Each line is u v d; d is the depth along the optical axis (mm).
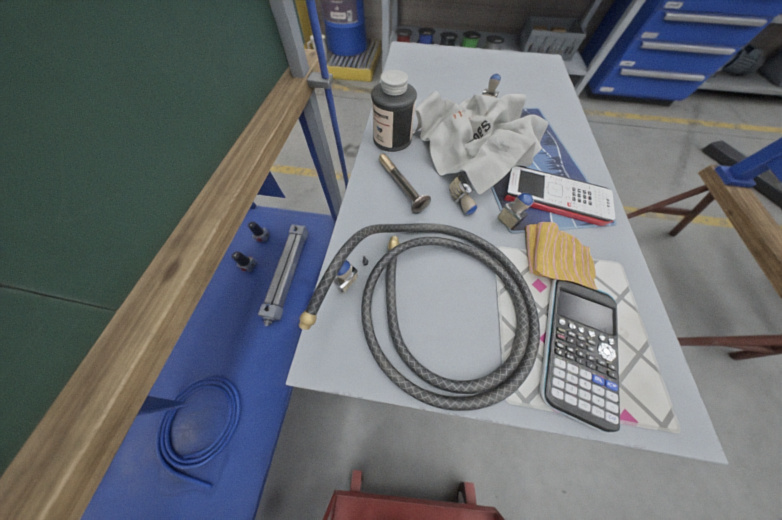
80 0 199
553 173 475
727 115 1923
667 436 275
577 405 273
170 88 280
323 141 688
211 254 334
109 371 249
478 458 878
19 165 180
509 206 386
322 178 872
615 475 859
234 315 899
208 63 324
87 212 222
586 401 274
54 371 215
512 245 396
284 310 910
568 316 324
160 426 728
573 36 1736
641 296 356
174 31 275
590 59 2035
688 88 1815
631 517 808
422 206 404
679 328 1111
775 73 1933
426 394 280
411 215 424
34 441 220
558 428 278
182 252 316
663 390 295
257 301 926
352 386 296
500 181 463
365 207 431
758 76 1991
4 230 178
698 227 1389
